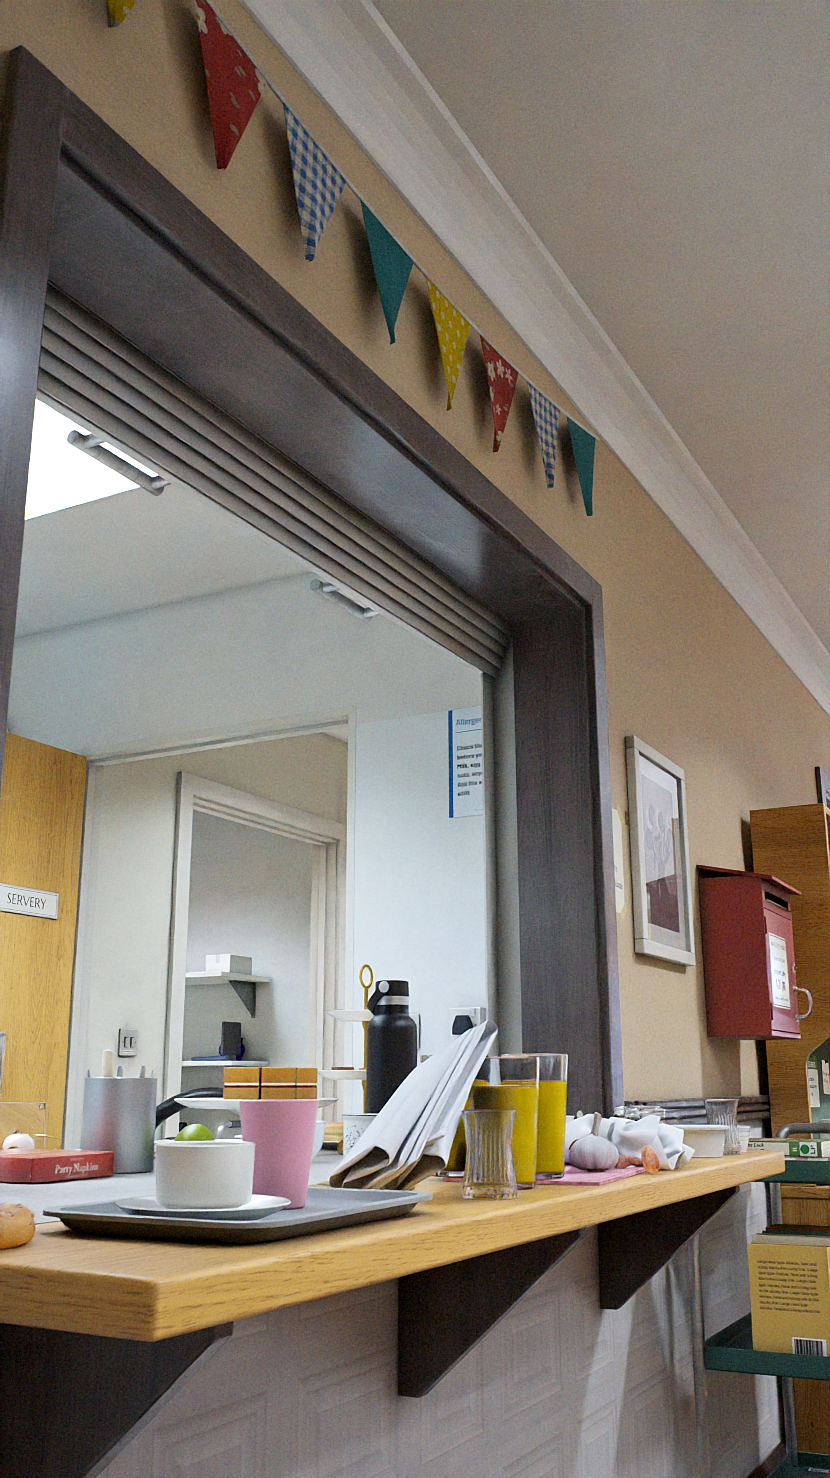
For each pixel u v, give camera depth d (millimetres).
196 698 3887
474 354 2215
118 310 1544
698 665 3284
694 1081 2797
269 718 3732
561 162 2096
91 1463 919
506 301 2356
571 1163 1785
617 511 2836
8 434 1153
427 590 2361
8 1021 3611
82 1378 941
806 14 1796
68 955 3856
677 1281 2530
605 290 2439
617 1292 2151
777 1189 2991
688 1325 2556
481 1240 1166
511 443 2316
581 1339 2075
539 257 2322
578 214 2223
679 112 1985
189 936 6446
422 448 1931
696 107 1974
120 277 1480
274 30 1713
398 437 1878
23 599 3994
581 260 2349
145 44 1456
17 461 1159
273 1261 887
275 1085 2062
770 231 2266
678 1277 2538
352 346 1815
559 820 2449
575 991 2352
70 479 3110
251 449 1877
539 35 1836
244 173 1614
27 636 4322
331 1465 1418
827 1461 2810
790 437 2997
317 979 5369
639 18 1806
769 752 3903
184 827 4556
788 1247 2340
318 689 3671
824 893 3312
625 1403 2208
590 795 2431
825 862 3330
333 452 1897
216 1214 982
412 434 1906
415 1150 1280
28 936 3722
